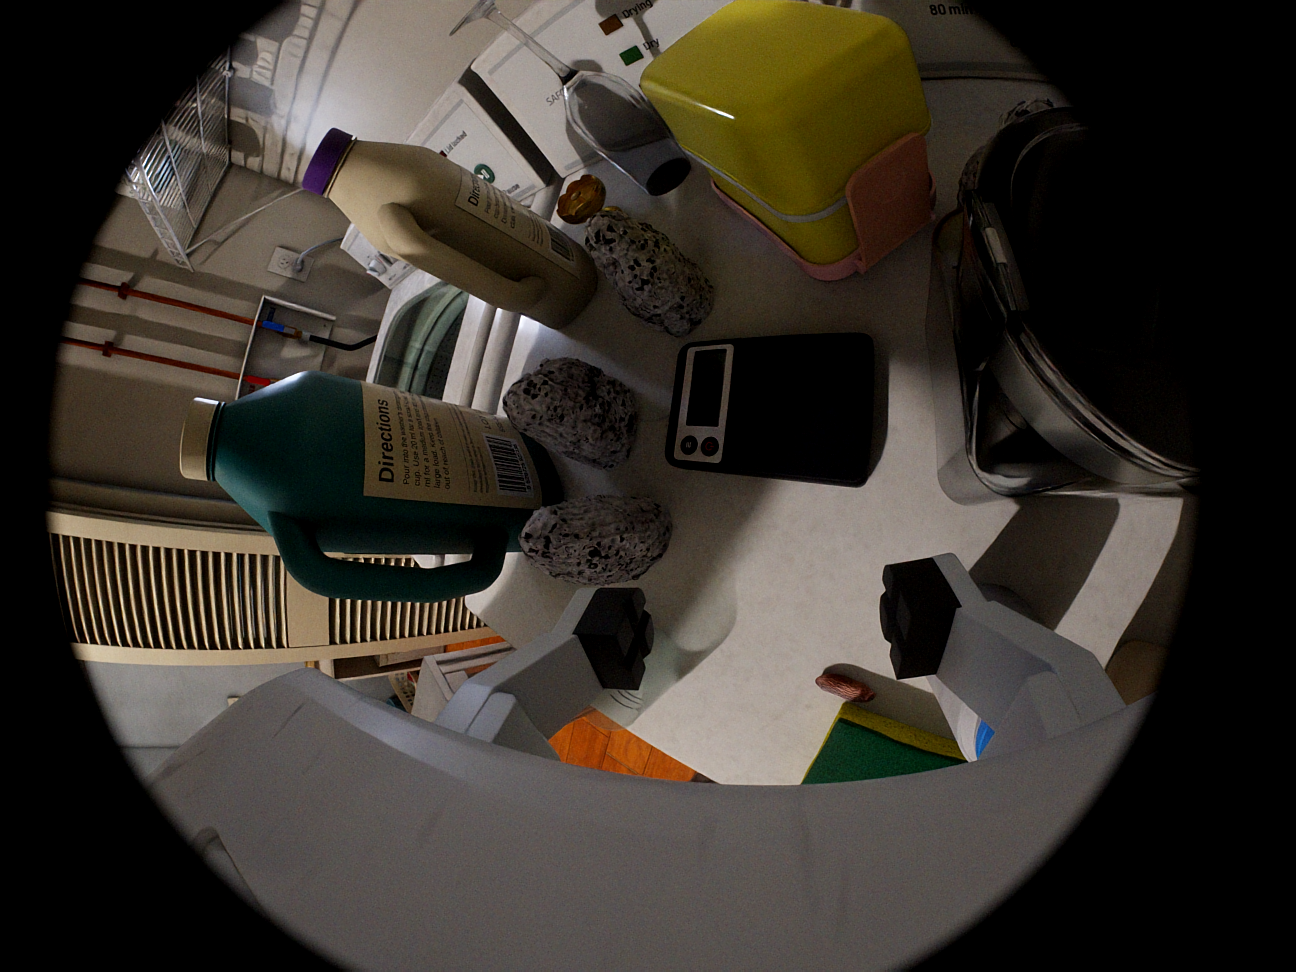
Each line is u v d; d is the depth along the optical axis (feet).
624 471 0.896
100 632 1.021
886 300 0.567
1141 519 0.249
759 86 0.325
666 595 0.783
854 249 0.549
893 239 0.501
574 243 1.042
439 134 1.170
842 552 0.581
